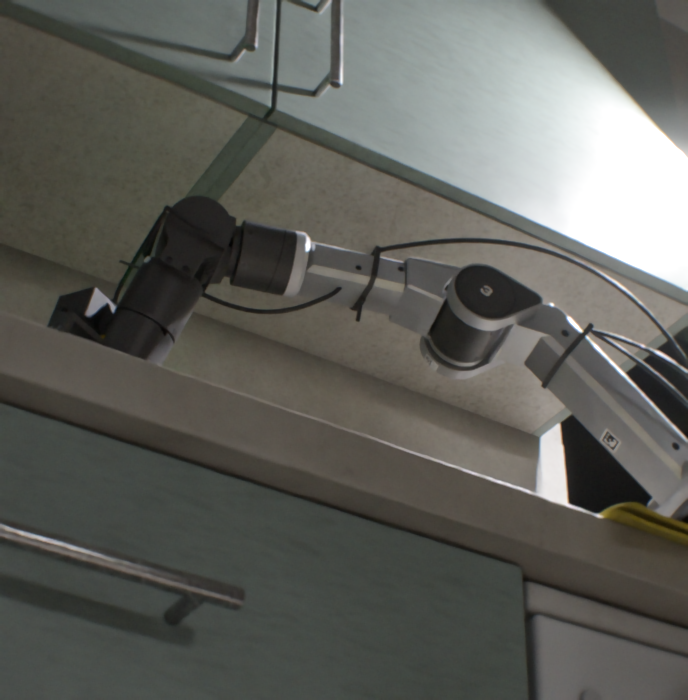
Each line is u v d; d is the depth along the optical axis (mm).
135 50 1383
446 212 1556
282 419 859
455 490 902
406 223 1573
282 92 1460
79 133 1472
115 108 1442
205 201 1275
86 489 793
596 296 1664
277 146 1482
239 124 1458
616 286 1241
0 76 1408
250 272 1288
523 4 1772
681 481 1268
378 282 1304
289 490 868
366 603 852
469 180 1543
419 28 1633
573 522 942
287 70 1481
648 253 1648
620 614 968
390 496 873
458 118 1587
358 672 826
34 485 778
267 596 820
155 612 779
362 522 880
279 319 1717
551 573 945
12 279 1599
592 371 1302
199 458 842
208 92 1425
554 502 941
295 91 1471
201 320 1708
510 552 923
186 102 1434
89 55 1385
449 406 1846
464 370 1342
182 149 1489
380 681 831
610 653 938
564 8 1817
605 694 918
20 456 782
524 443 1884
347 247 1608
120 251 1623
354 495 870
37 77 1409
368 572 864
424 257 1618
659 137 1782
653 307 1677
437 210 1554
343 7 1581
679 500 1280
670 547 978
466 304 1281
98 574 772
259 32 1488
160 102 1435
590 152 1686
